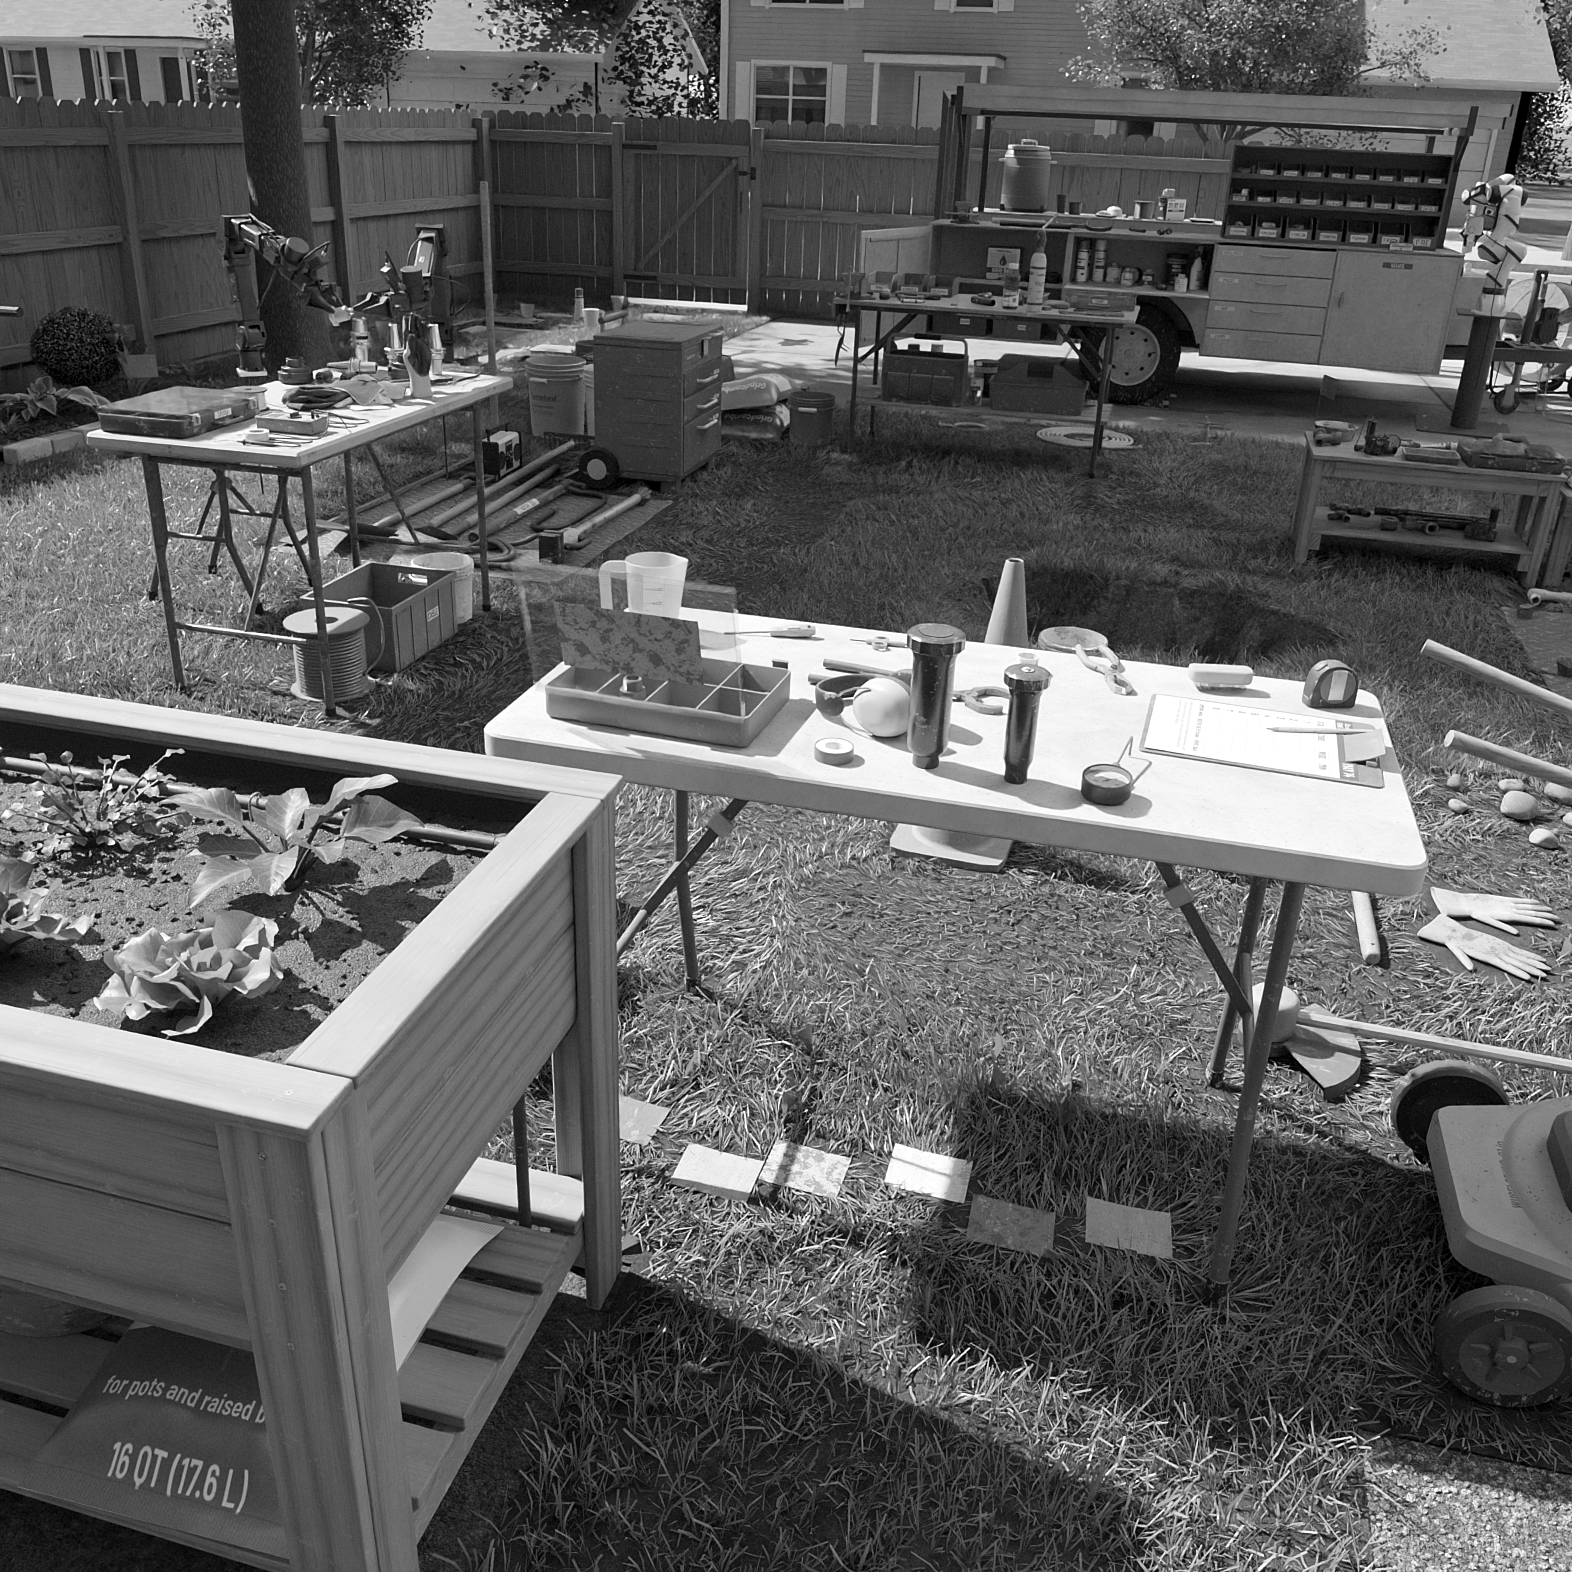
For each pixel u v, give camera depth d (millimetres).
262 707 3855
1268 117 8072
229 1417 1493
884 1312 1952
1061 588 5336
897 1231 2083
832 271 11708
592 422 7009
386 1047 1222
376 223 10623
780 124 11357
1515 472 5225
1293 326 8161
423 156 11132
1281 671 4365
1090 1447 1782
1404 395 9408
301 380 4240
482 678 4142
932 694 1814
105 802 1659
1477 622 4870
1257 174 8076
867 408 8240
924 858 3210
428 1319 1721
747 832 3312
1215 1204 2172
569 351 9560
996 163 11060
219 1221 1242
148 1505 1464
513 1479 1730
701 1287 2021
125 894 1562
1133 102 8220
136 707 1866
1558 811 3554
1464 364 8227
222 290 9010
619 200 11838
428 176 11250
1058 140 10880
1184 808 1789
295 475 3583
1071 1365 1858
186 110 8443
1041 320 6567
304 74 32129
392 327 4400
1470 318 8474
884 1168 2266
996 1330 1967
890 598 4834
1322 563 5495
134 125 8044
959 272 8936
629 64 35099
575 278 12290
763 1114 2362
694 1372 1883
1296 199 8272
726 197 11641
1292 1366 1861
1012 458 7024
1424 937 2962
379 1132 1301
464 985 1438
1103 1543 1672
